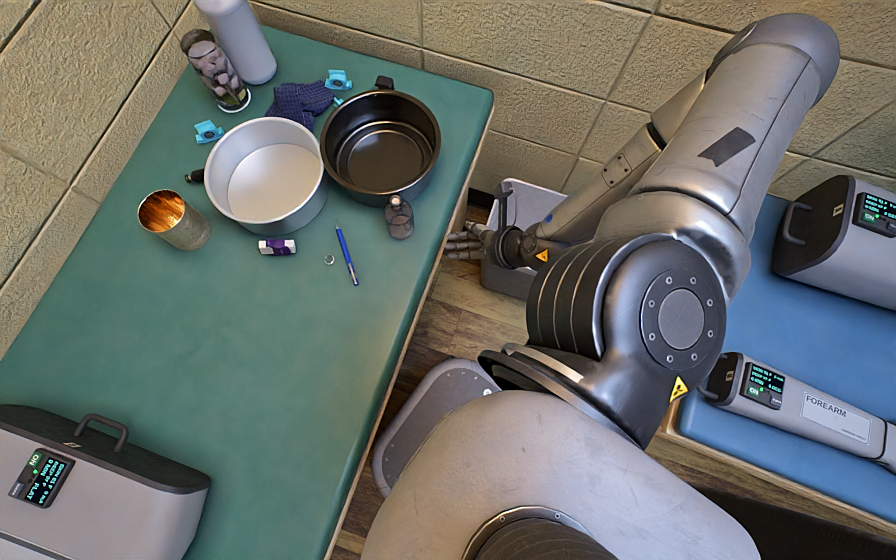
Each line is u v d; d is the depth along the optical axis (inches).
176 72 39.71
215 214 33.51
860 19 24.59
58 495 23.75
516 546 6.26
